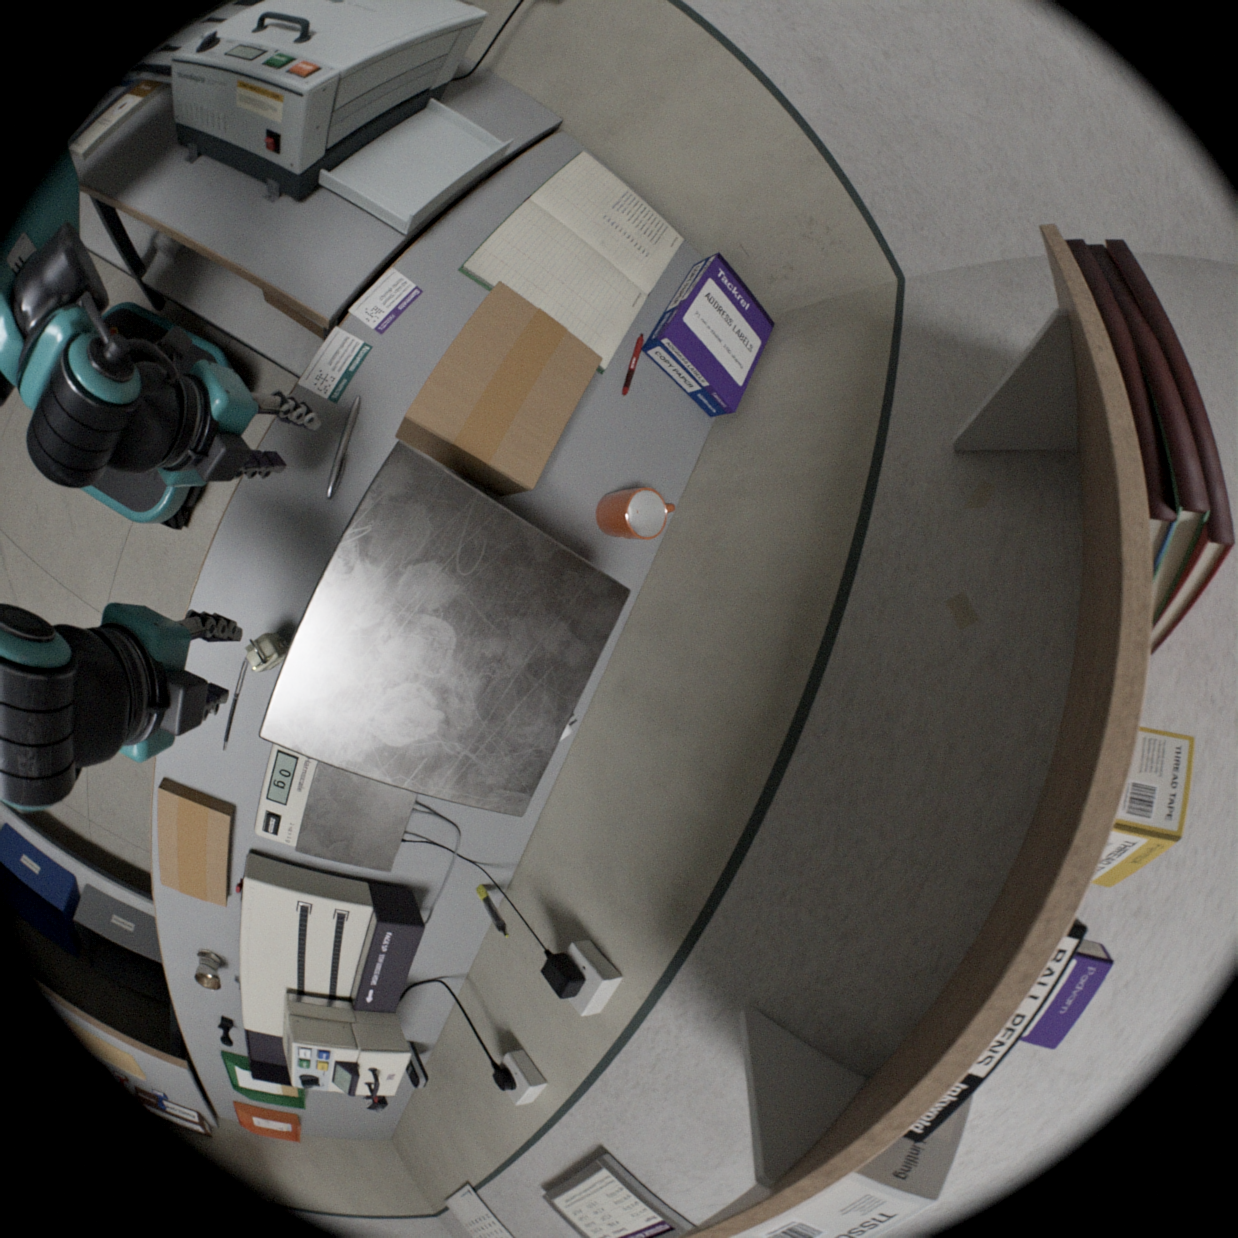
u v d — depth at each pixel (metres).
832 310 0.732
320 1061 0.252
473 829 0.626
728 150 0.513
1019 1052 0.102
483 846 0.638
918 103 0.266
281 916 0.361
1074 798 0.117
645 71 0.385
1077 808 0.105
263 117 0.155
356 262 0.405
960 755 0.316
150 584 0.717
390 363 0.483
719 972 0.362
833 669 0.461
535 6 0.248
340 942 0.413
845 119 0.362
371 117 0.277
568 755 0.727
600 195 0.610
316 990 0.371
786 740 0.463
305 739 0.279
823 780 0.408
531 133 0.495
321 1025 0.307
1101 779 0.096
